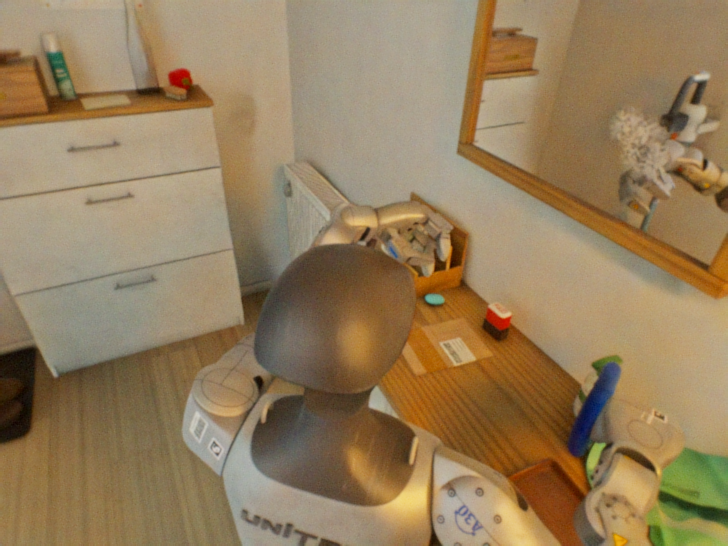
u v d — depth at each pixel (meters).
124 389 1.935
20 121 1.449
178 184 1.773
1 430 1.752
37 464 1.650
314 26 1.656
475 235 1.126
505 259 1.050
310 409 0.404
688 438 0.759
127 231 1.778
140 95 1.691
